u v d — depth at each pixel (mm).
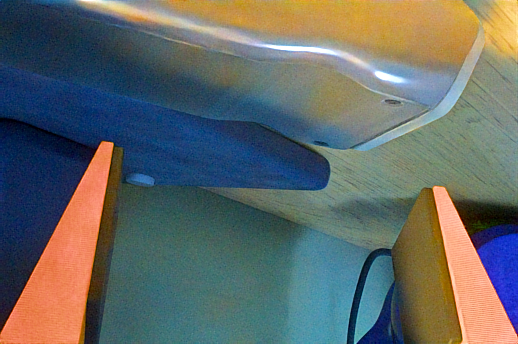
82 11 142
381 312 488
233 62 152
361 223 531
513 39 195
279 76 159
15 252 308
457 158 318
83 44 159
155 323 479
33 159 314
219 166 336
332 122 180
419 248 143
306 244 604
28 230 313
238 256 540
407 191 400
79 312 113
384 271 700
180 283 496
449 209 142
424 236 142
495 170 327
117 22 143
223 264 528
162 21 143
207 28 144
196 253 507
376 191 414
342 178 396
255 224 554
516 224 393
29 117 305
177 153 324
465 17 158
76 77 184
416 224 147
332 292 634
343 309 647
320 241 619
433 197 144
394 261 156
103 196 128
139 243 468
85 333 122
